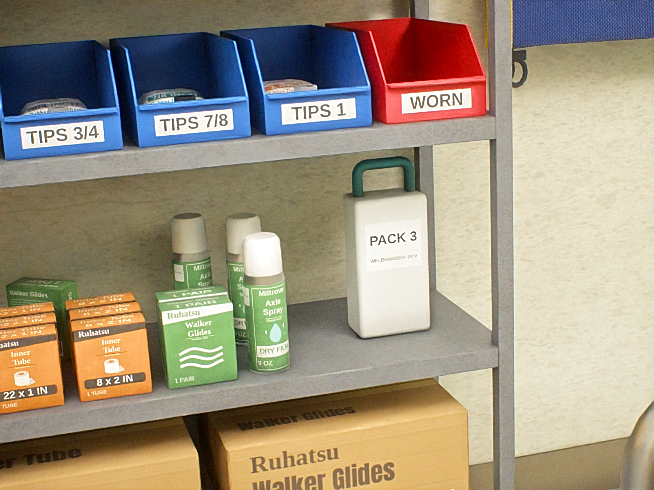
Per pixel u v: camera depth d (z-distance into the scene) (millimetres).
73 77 1666
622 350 2101
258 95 1497
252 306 1543
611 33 1826
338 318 1785
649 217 2051
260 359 1559
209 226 1830
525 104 1932
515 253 1993
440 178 1921
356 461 1634
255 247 1522
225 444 1592
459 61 1621
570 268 2030
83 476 1526
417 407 1682
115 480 1540
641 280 2077
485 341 1650
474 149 1925
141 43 1681
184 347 1520
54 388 1484
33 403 1481
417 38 1774
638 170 2022
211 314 1519
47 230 1760
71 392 1536
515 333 2030
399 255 1664
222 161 1449
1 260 1752
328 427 1628
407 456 1655
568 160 1979
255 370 1568
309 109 1488
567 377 2082
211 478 1765
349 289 1708
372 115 1576
